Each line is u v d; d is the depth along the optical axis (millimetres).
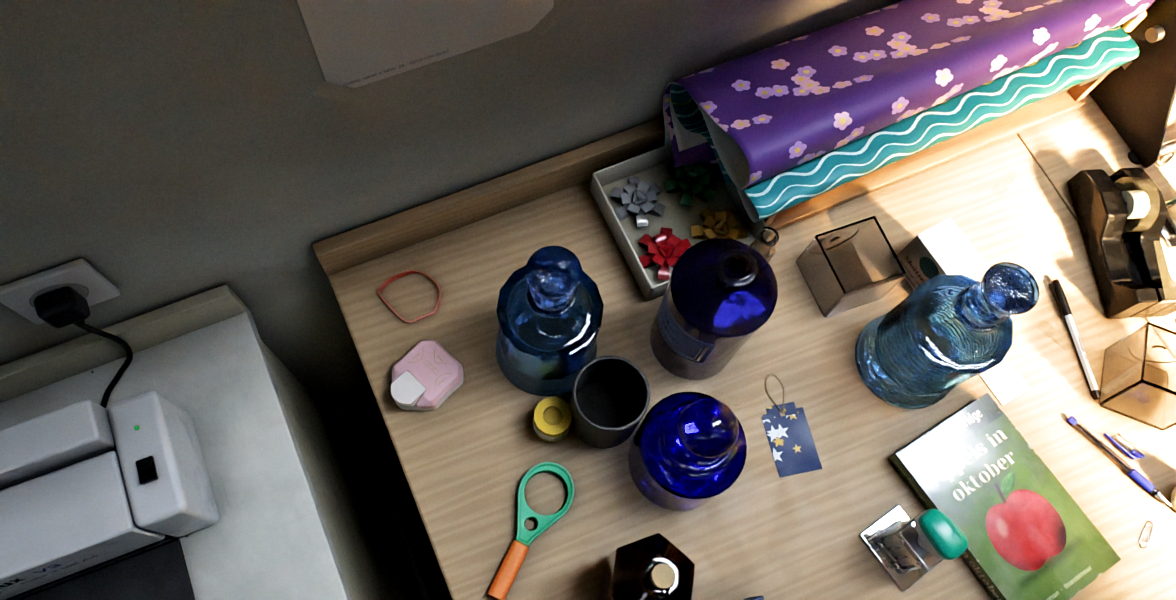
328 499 1149
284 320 1160
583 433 962
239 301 1032
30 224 769
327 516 1087
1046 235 1125
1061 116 1189
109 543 863
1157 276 1082
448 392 993
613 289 1067
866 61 976
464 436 994
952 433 1001
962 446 996
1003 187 1146
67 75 638
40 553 839
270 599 943
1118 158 1171
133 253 875
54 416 854
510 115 937
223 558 955
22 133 670
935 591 965
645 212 1085
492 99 895
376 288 1050
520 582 943
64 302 847
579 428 959
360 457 1775
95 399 1006
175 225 862
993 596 960
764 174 919
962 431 1002
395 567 1612
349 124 832
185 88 700
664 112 1064
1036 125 1179
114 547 884
